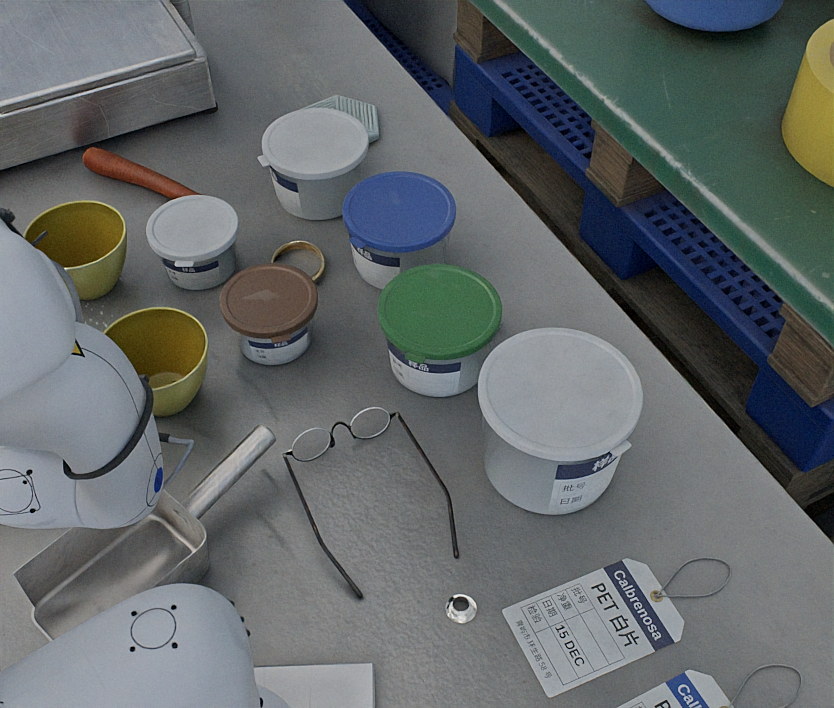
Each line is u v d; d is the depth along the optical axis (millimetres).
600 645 807
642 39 620
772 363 1532
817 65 518
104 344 629
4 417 609
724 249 1723
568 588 840
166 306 1050
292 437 941
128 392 641
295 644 809
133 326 955
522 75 2036
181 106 1225
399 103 1277
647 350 1009
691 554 861
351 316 1040
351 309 1046
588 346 873
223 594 838
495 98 2037
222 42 1367
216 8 1422
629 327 1029
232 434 943
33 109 1138
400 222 1021
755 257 510
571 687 785
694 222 1768
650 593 836
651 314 1814
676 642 809
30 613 827
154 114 1215
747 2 593
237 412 960
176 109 1225
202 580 846
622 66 601
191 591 527
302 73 1319
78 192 1167
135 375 660
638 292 1850
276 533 875
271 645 809
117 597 834
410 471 916
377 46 1360
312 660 800
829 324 479
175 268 1034
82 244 1076
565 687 785
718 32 625
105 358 622
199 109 1240
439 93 2467
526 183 2049
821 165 528
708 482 908
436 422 952
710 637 812
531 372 855
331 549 865
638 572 849
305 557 860
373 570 852
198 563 822
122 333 951
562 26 629
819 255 497
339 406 964
